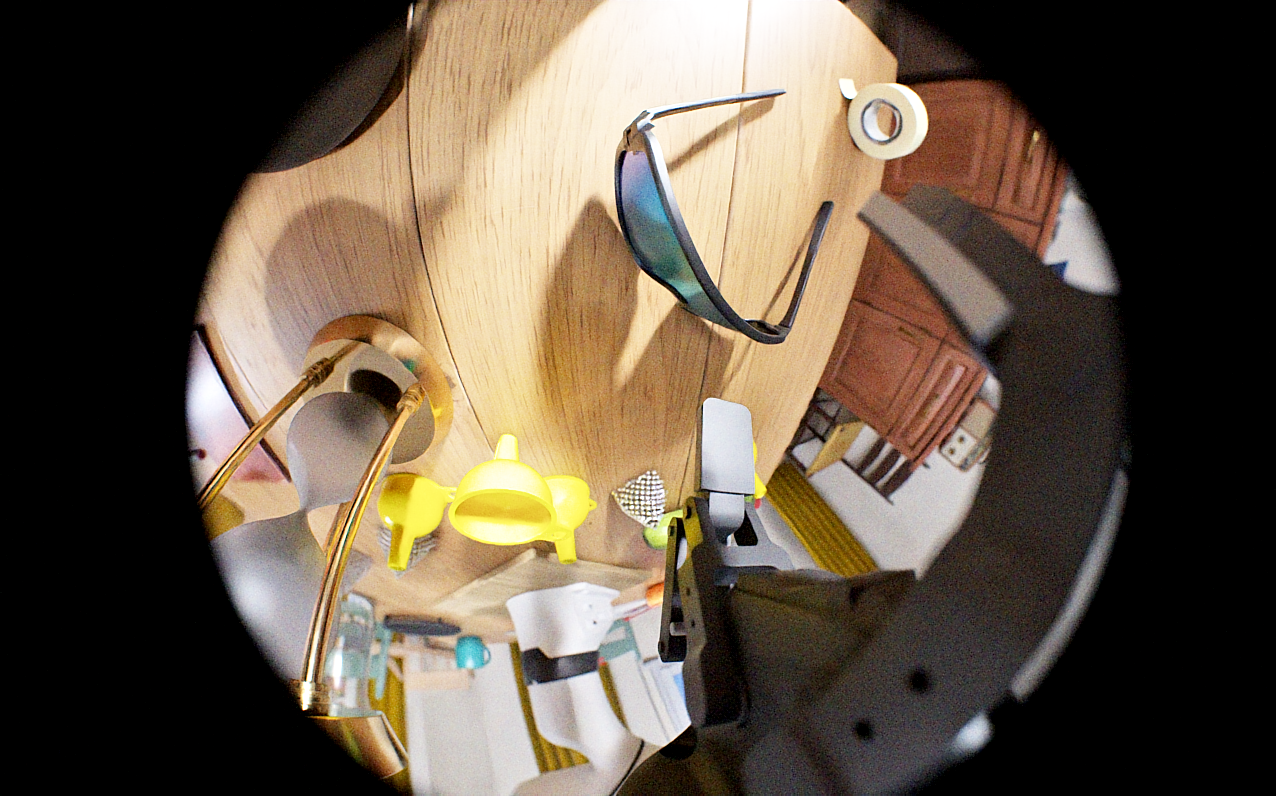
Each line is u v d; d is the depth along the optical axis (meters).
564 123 0.077
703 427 0.095
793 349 0.226
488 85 0.053
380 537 0.153
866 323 0.954
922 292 0.682
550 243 0.111
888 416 0.923
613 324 0.151
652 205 0.081
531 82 0.059
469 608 0.302
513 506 0.150
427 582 0.241
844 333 1.070
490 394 0.145
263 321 0.050
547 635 0.278
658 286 0.147
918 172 0.513
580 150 0.088
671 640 0.071
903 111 0.069
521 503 0.152
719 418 0.099
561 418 0.177
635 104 0.080
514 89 0.059
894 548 1.234
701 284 0.093
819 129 0.107
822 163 0.124
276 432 0.077
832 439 1.244
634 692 0.885
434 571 0.231
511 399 0.153
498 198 0.088
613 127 0.085
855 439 1.444
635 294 0.145
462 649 0.403
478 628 0.423
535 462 0.191
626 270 0.134
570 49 0.053
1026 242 0.287
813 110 0.097
